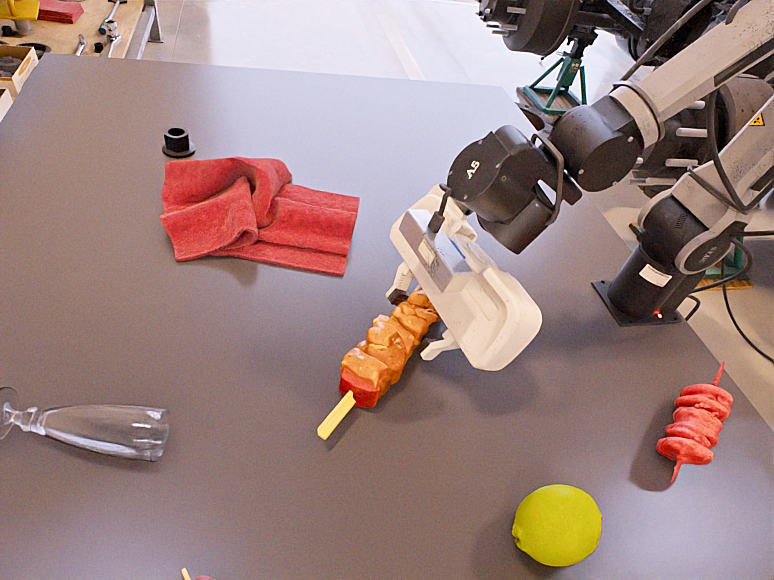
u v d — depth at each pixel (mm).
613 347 594
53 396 442
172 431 437
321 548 390
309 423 463
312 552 387
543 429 499
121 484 400
